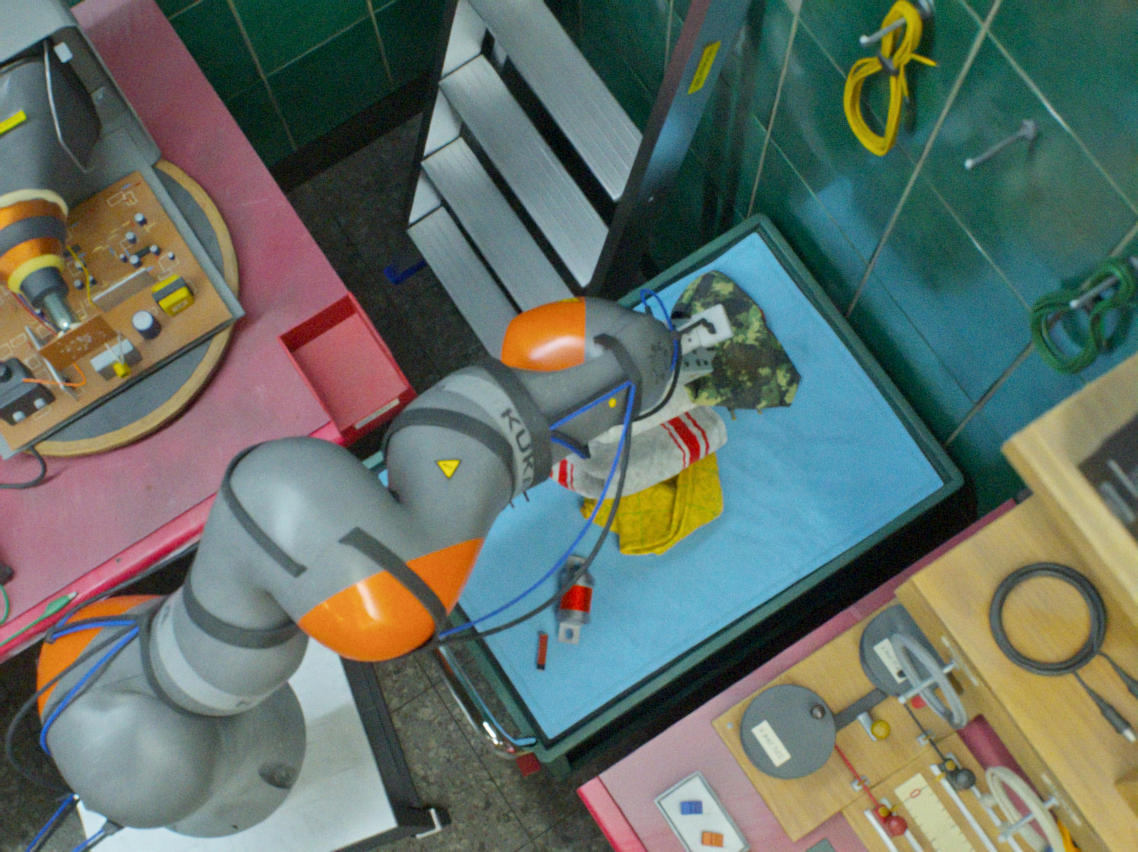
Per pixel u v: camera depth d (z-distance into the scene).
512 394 1.481
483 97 2.151
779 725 1.664
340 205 2.811
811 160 1.737
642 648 1.814
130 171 1.915
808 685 1.717
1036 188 1.319
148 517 1.854
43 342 1.821
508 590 1.836
